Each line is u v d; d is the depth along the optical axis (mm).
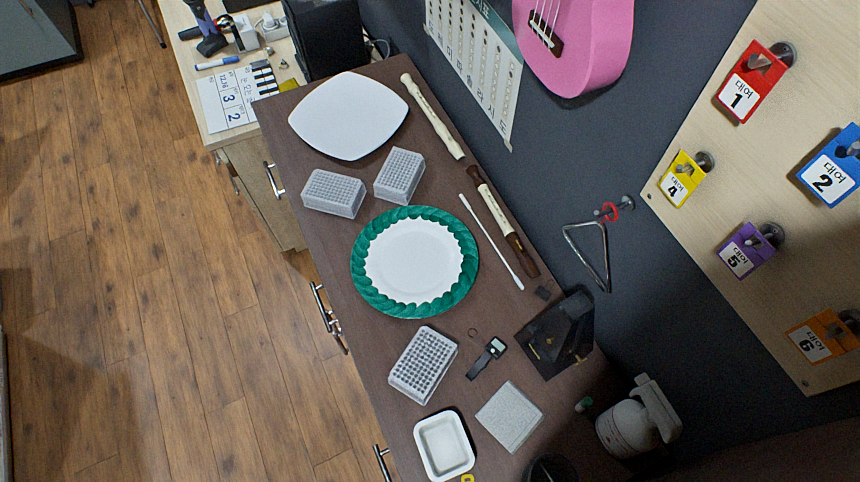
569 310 810
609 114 707
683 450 884
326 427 1735
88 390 1792
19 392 1787
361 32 1427
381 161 1233
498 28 903
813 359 491
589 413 938
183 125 2420
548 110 857
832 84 401
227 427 1733
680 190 572
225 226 2138
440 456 897
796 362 547
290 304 1962
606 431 866
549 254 1091
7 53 2408
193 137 2383
